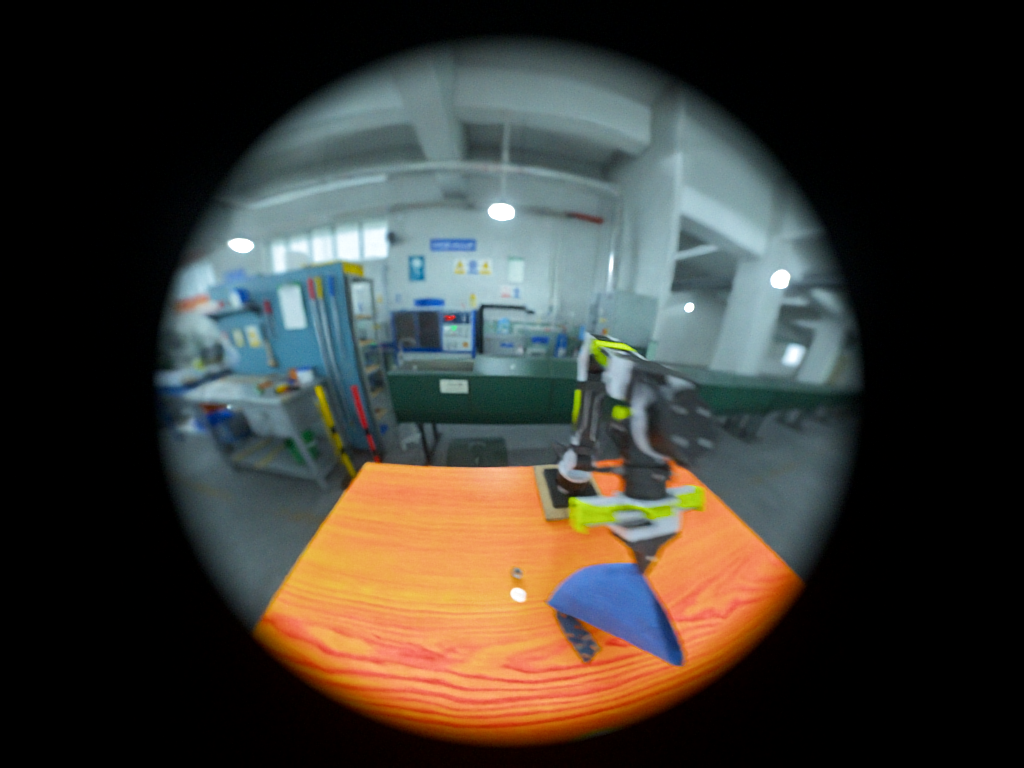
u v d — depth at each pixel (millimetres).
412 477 550
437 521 426
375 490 483
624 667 169
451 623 236
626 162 1790
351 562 296
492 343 2789
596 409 442
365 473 534
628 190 1894
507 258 2895
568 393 1364
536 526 433
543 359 1468
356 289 2829
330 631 181
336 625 191
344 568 281
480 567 335
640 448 190
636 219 1875
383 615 227
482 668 180
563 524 438
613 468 201
